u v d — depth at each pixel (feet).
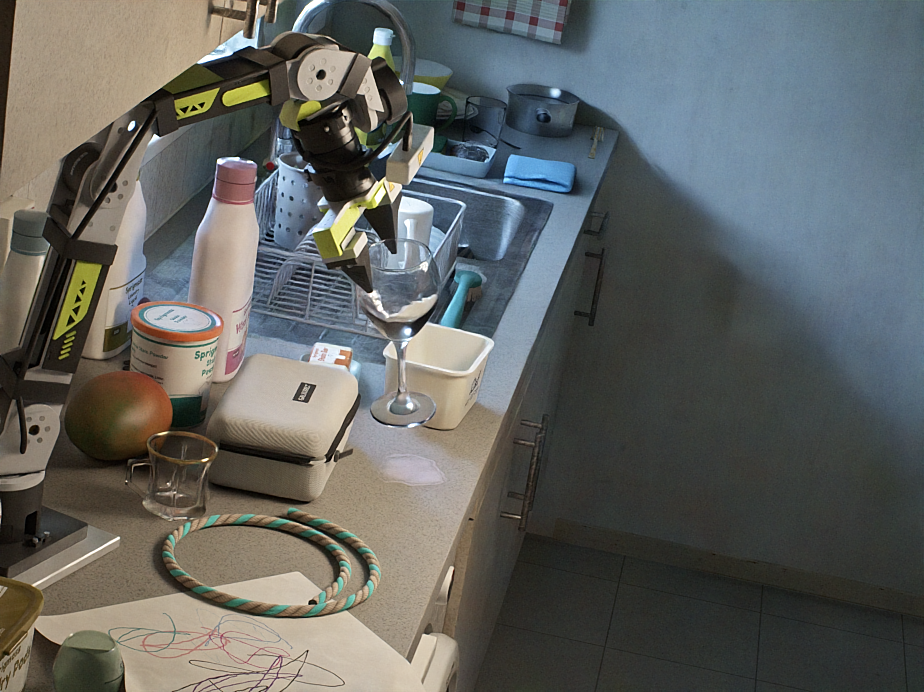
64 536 7.264
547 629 13.888
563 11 13.769
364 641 7.094
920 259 14.157
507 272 10.988
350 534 7.752
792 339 14.473
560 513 15.151
